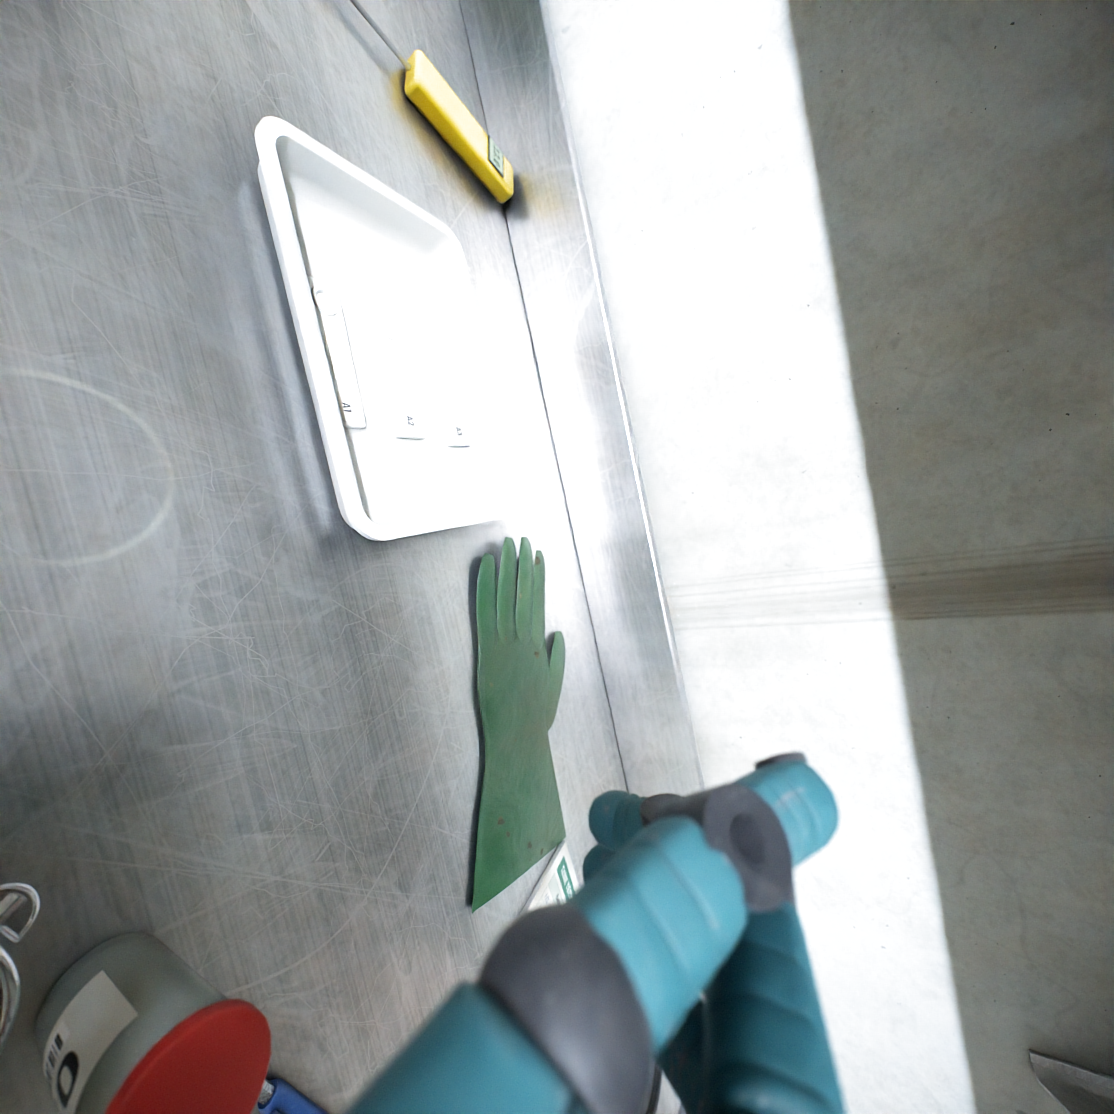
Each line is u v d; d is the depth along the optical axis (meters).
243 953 0.173
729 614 0.393
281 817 0.191
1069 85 0.250
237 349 0.204
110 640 0.154
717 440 0.375
